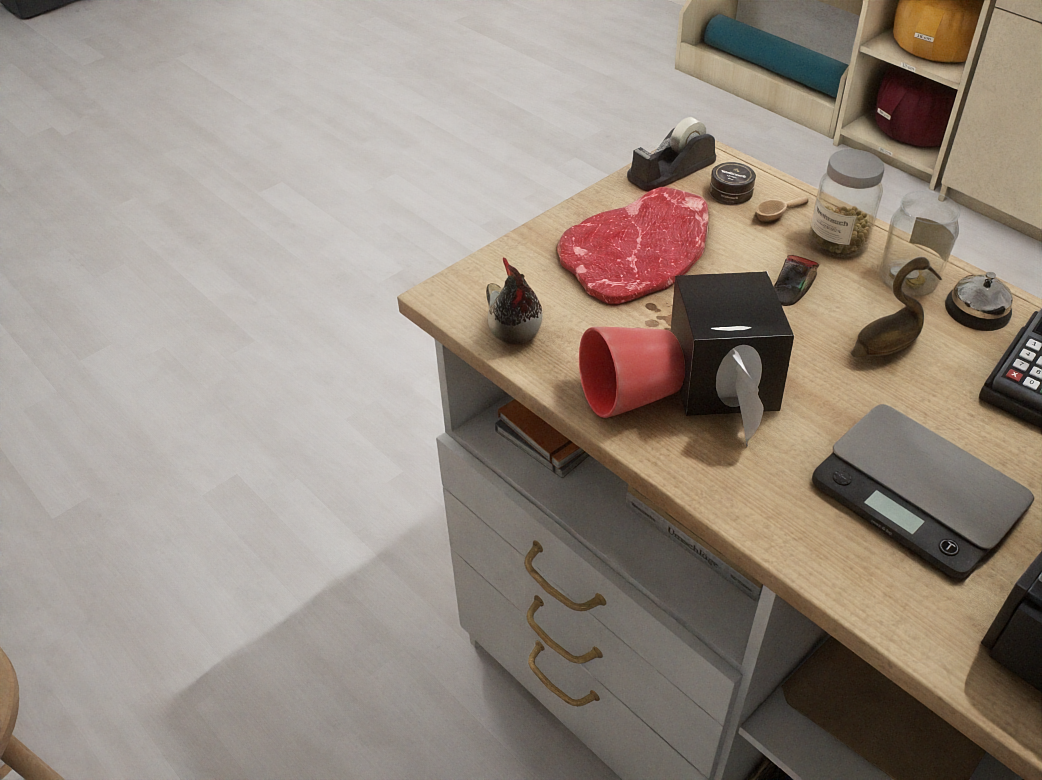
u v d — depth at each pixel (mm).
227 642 2017
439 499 2270
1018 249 2887
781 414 1176
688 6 3520
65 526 2232
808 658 1411
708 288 1163
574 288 1347
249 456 2372
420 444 2390
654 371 1129
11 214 3110
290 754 1846
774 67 3471
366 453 2372
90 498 2288
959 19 2829
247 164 3279
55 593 2105
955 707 911
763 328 1103
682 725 1415
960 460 1092
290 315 2733
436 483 2304
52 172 3277
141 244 2979
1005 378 1157
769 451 1136
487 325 1298
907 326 1218
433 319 1308
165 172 3258
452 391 1483
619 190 1510
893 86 3084
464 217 3040
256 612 2066
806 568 1023
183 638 2024
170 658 1992
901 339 1214
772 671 1310
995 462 1118
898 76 3092
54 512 2261
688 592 1324
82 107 3582
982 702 912
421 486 2298
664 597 1319
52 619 2059
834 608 988
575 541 1399
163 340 2671
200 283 2840
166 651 2003
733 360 1132
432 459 2355
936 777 1262
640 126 3399
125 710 1912
